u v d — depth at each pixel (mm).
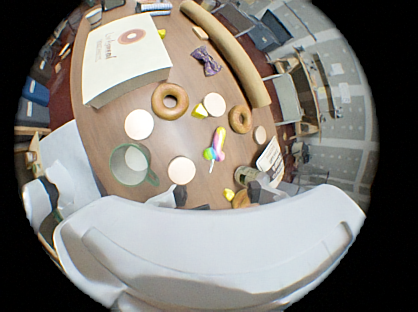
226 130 343
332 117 907
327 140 1210
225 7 370
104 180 217
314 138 1601
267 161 362
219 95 302
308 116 1545
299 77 1311
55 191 87
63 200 116
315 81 876
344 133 648
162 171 279
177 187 101
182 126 291
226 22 1161
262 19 892
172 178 268
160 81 258
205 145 319
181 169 275
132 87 217
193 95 296
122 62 157
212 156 291
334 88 570
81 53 116
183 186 102
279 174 385
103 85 149
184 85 284
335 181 990
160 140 273
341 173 802
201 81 301
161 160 277
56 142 145
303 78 1228
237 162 369
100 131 209
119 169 184
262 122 413
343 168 740
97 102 173
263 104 316
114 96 203
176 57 265
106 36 112
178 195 92
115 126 225
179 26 248
